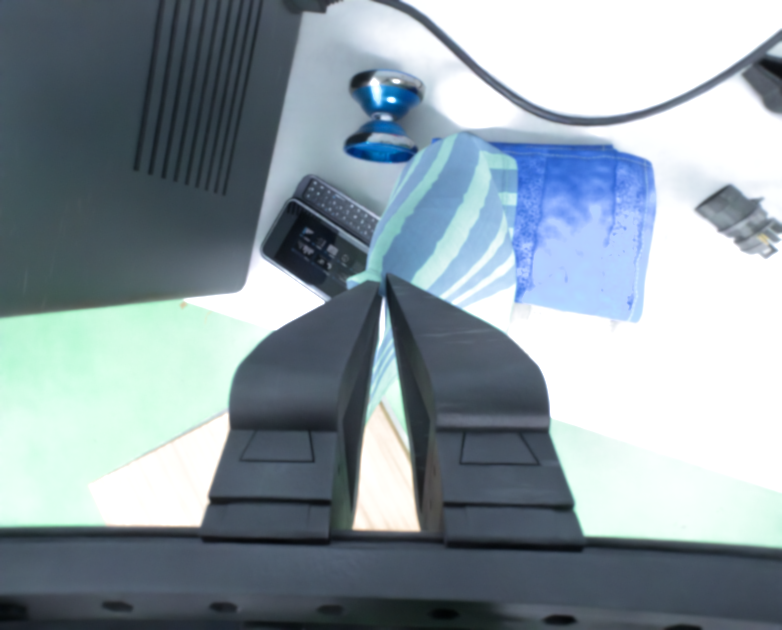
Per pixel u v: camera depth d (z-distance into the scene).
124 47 0.201
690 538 1.065
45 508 1.642
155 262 0.257
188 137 0.255
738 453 0.290
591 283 0.263
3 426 1.670
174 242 0.268
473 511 0.062
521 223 0.271
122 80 0.204
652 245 0.279
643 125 0.291
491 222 0.222
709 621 0.053
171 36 0.223
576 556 0.058
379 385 0.219
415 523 0.498
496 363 0.075
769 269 0.278
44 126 0.177
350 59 0.341
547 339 0.283
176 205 0.261
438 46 0.322
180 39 0.230
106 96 0.199
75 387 1.563
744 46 0.274
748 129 0.276
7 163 0.168
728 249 0.283
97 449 1.556
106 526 0.066
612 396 0.307
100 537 0.065
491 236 0.220
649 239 0.261
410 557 0.058
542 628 0.059
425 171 0.239
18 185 0.174
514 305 0.290
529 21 0.305
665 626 0.055
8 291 0.181
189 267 0.288
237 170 0.310
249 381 0.074
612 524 1.109
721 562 0.057
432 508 0.078
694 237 0.287
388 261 0.147
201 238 0.292
